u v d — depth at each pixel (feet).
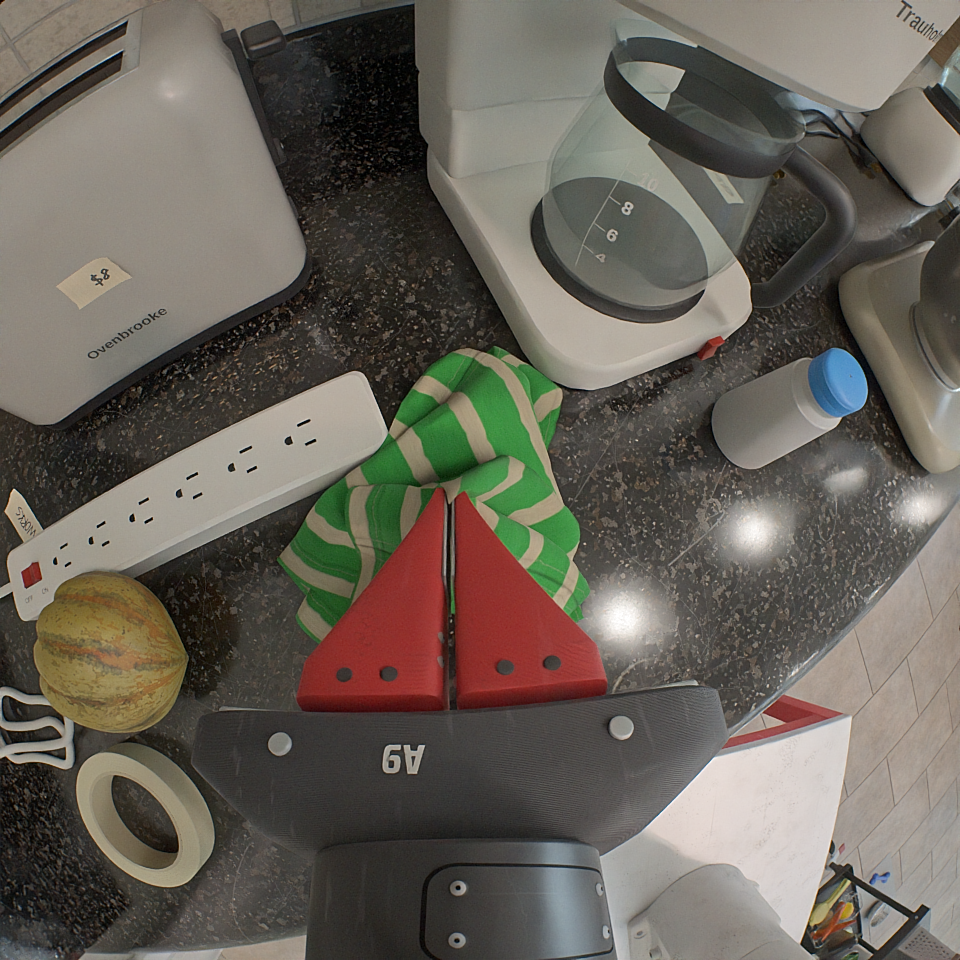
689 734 0.286
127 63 0.346
